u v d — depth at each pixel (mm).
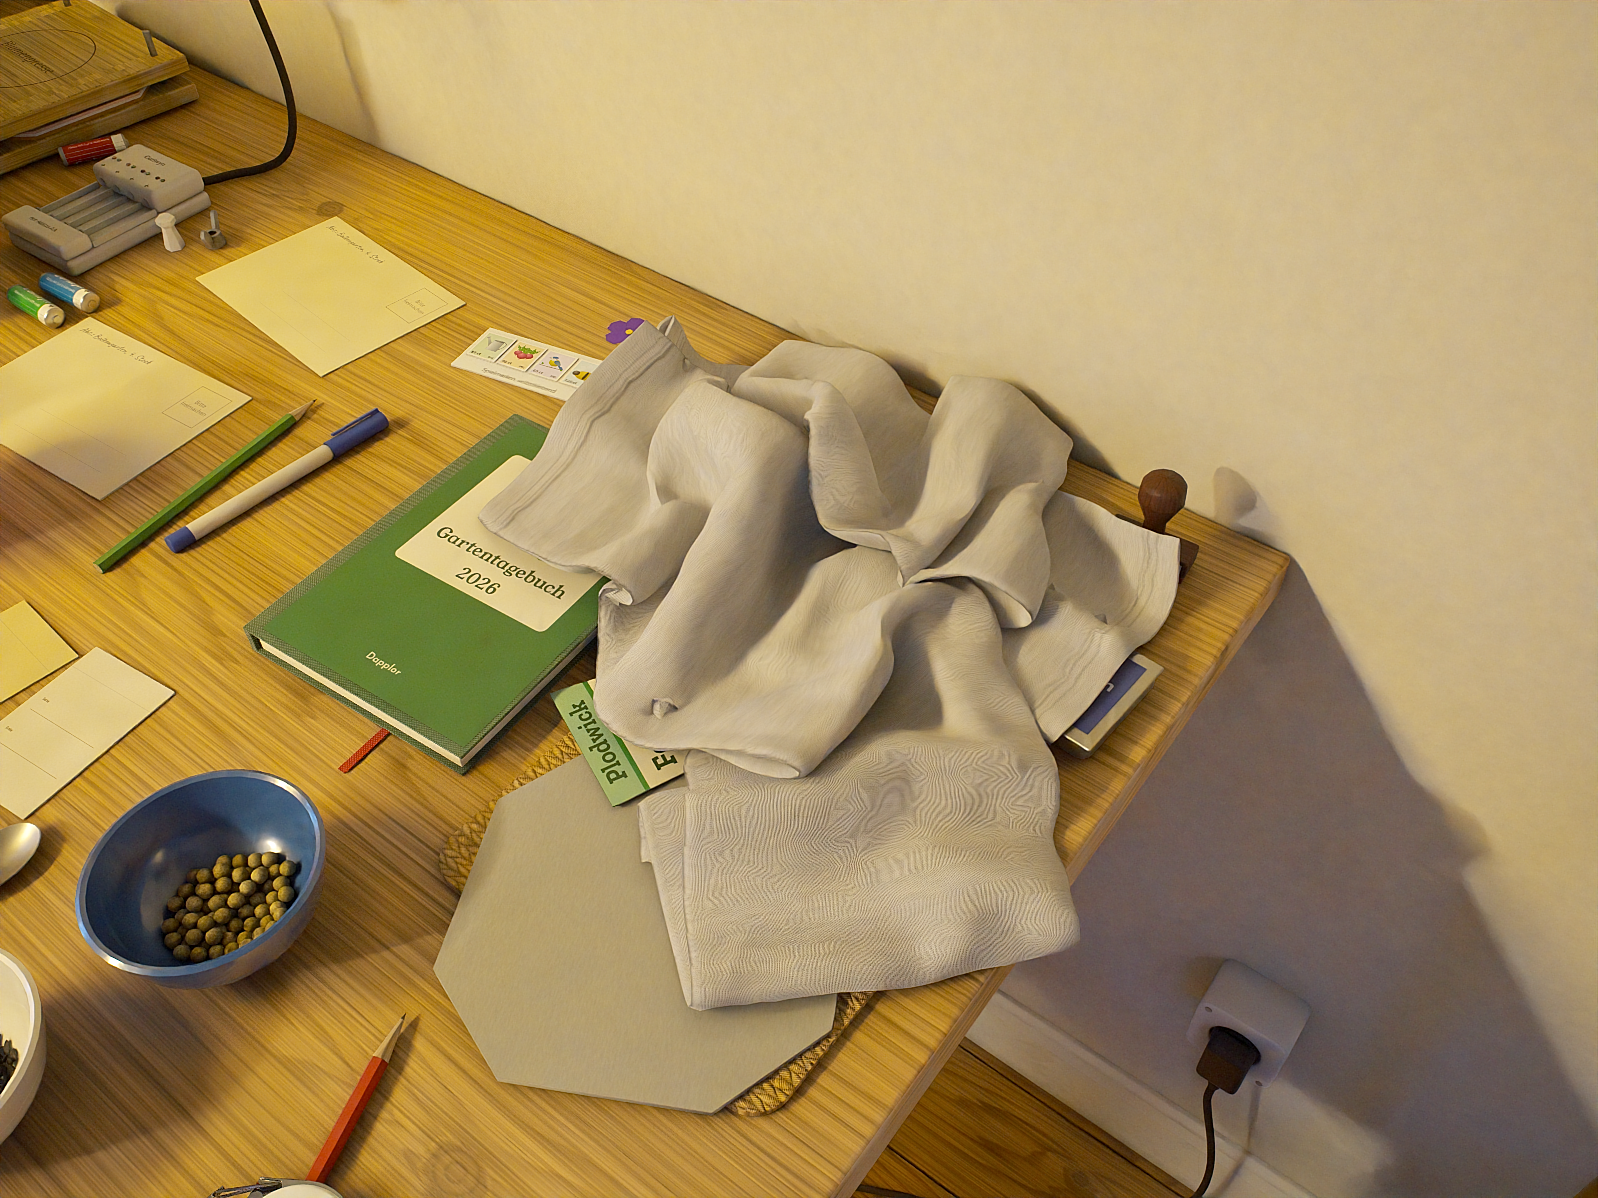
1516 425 634
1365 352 659
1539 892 794
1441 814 805
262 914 584
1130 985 1129
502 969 572
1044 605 696
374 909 601
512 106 950
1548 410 620
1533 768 744
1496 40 543
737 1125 534
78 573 746
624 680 656
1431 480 678
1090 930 1117
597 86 884
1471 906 834
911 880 585
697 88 830
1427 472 677
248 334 901
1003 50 684
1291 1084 1069
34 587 739
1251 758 877
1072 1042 1239
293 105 1026
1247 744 872
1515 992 855
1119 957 1114
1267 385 704
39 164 1058
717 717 648
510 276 949
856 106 762
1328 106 600
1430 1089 965
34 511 781
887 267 820
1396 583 727
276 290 935
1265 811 899
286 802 593
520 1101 540
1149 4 623
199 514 779
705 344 893
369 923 596
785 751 590
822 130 788
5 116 1025
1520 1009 861
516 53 914
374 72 1027
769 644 682
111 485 795
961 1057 1333
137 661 702
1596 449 617
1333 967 951
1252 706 849
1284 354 687
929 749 613
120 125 1087
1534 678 709
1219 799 921
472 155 1013
